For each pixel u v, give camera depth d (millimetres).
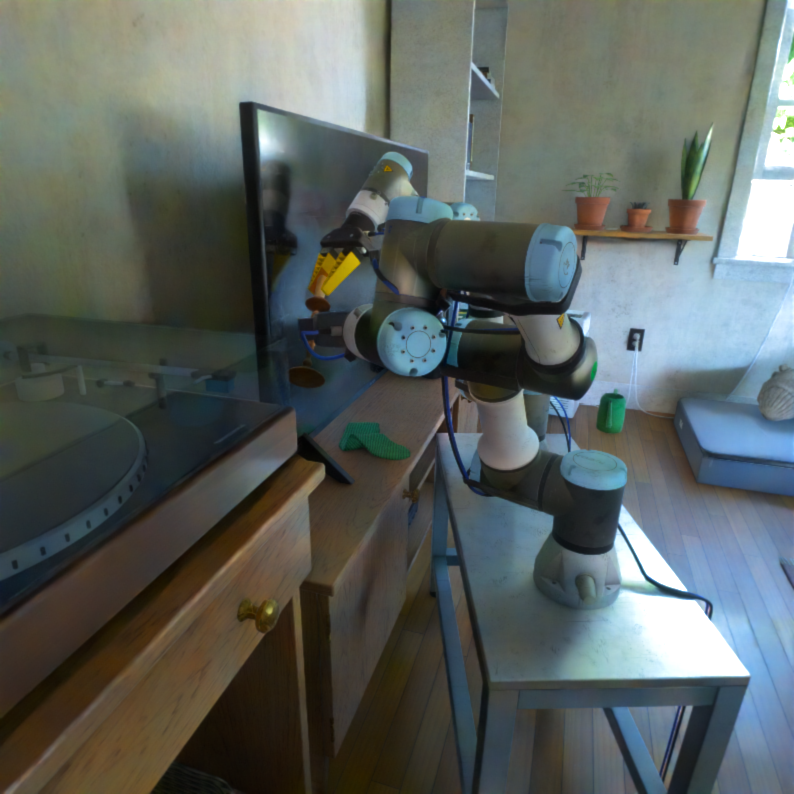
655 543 1766
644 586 850
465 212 904
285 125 840
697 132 2407
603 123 2503
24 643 302
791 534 1820
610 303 2749
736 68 2291
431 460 1549
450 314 1904
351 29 1595
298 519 619
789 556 1707
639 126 2465
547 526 1002
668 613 795
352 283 1177
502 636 751
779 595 1537
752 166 2374
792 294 2502
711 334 2659
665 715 1176
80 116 780
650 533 1819
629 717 1015
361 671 1006
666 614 793
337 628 851
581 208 2483
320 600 806
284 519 551
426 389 1539
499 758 731
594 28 2393
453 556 1471
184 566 456
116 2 811
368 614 1005
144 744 404
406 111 1897
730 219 2464
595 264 2711
